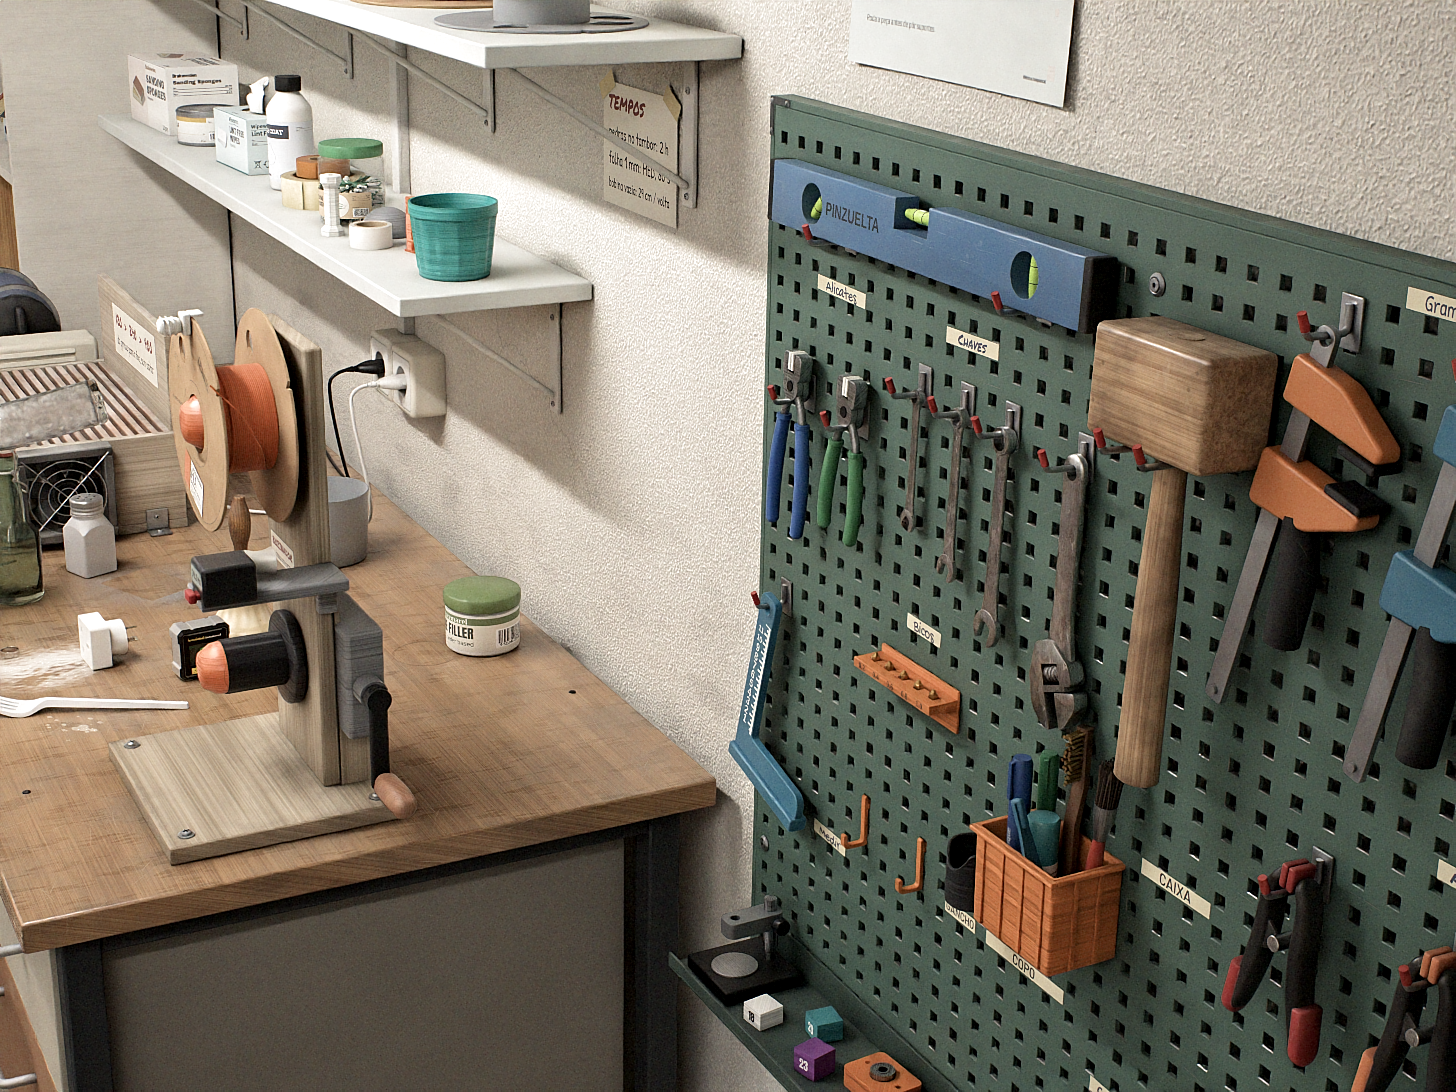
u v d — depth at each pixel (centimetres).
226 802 200.0
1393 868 128.3
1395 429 123.0
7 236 382.0
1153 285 140.4
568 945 217.1
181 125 308.2
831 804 191.1
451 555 271.5
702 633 215.3
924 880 178.2
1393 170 123.4
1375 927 130.3
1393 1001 125.2
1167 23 139.2
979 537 163.5
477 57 180.8
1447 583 117.8
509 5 193.7
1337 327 126.1
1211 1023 146.1
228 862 192.6
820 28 178.5
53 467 268.3
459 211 222.2
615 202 219.0
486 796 206.3
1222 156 136.3
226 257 359.3
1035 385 154.2
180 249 355.2
